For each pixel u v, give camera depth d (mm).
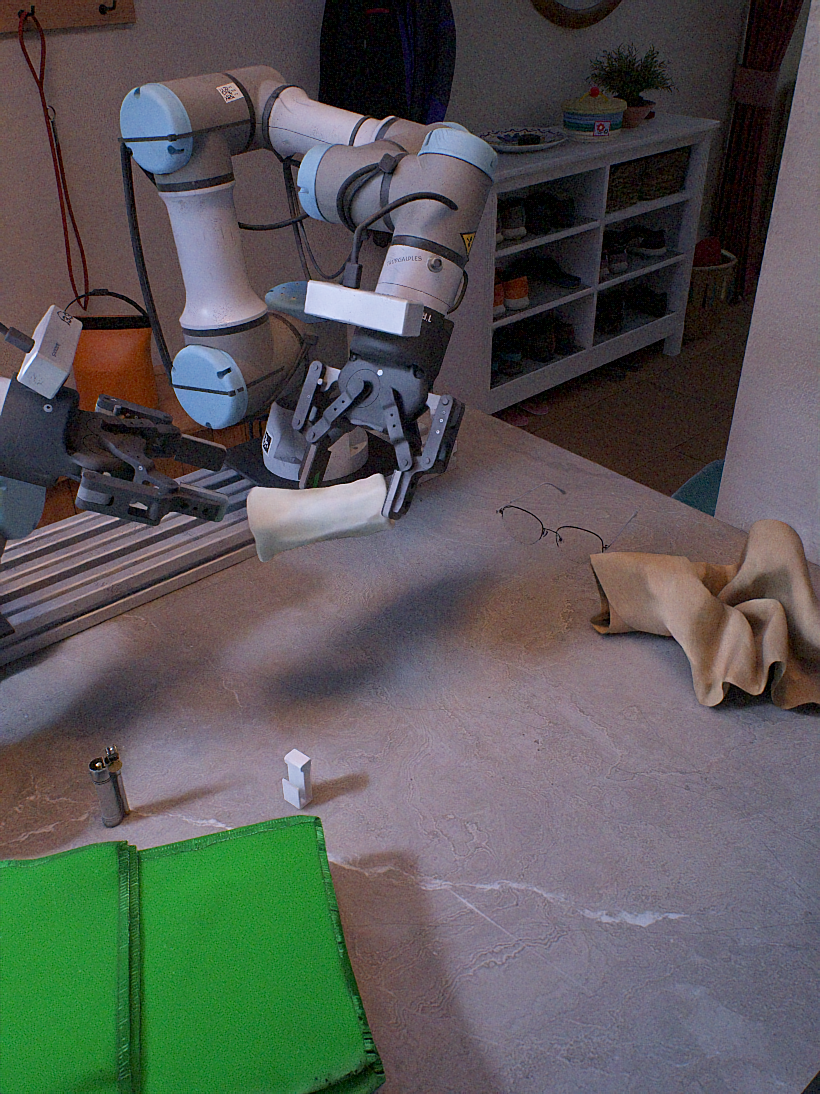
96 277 2470
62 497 2218
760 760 825
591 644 957
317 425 796
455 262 762
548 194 3212
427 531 1134
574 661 935
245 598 1026
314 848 672
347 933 688
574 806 784
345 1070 539
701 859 739
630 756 830
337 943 610
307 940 612
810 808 780
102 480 669
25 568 1004
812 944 678
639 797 792
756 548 918
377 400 775
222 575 1062
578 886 720
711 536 1120
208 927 620
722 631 904
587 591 1031
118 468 701
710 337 4064
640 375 3739
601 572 940
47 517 2212
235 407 979
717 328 4151
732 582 930
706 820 771
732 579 1021
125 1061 543
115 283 2511
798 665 925
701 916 698
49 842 758
